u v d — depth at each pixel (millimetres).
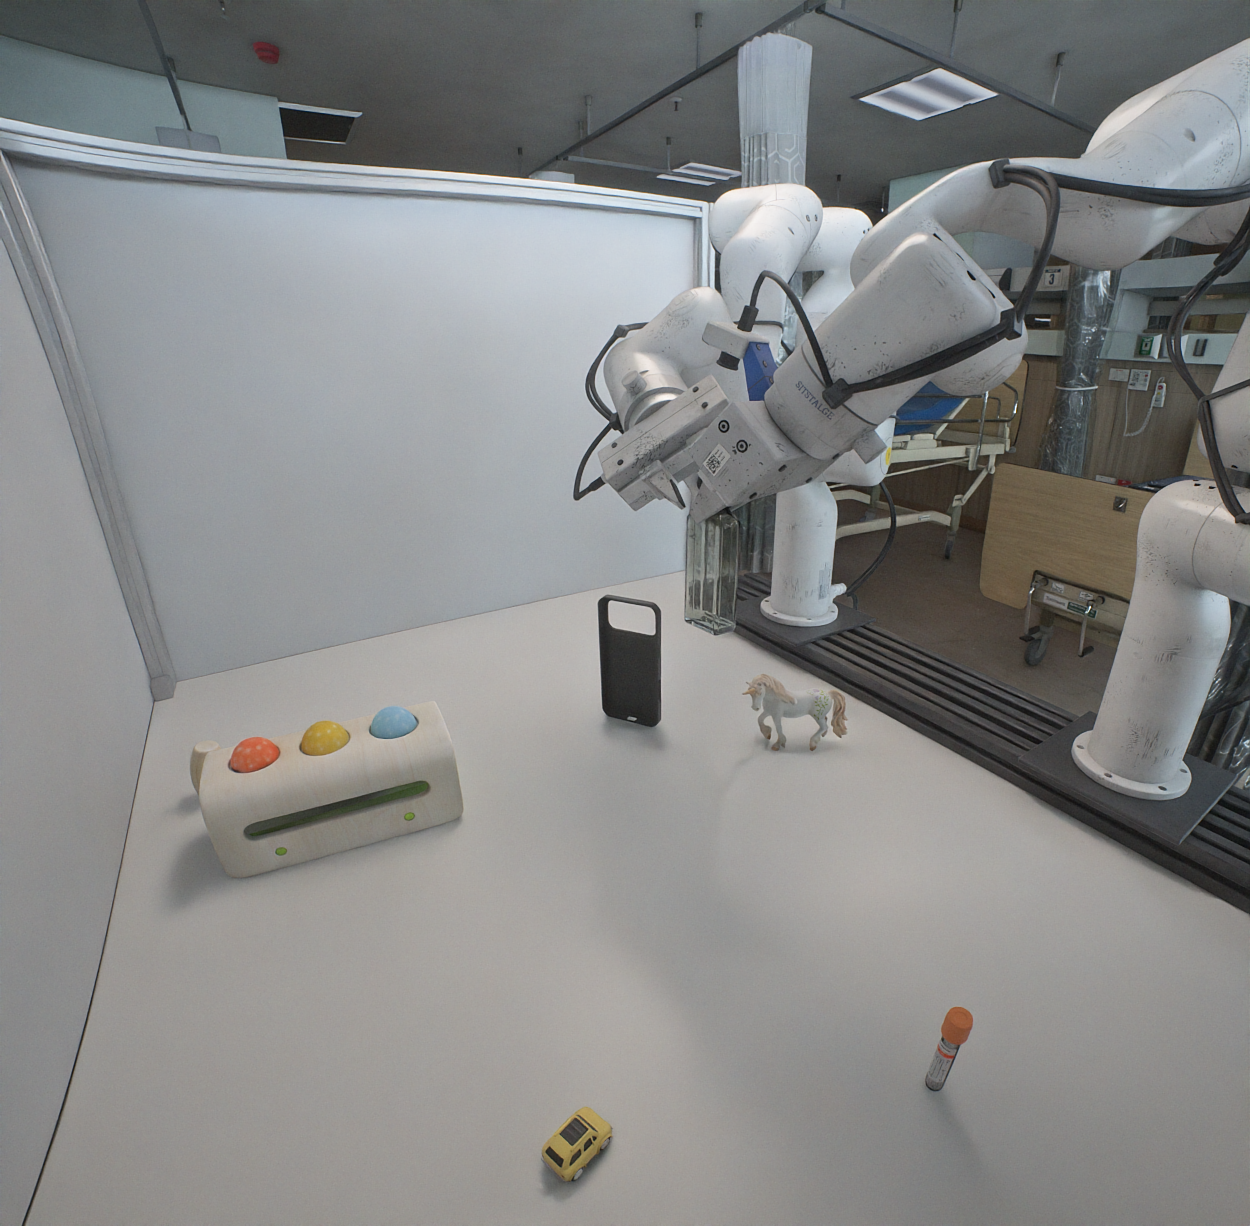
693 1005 471
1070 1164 353
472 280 986
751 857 623
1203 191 373
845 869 604
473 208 945
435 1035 441
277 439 914
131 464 818
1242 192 389
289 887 569
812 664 969
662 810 690
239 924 524
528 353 1079
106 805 587
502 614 1194
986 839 633
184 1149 360
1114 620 2089
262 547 954
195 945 500
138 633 866
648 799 707
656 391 603
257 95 3050
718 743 808
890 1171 355
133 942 499
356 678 961
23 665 483
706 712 876
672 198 1081
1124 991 459
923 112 3369
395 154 4111
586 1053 433
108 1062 407
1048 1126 373
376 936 524
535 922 547
